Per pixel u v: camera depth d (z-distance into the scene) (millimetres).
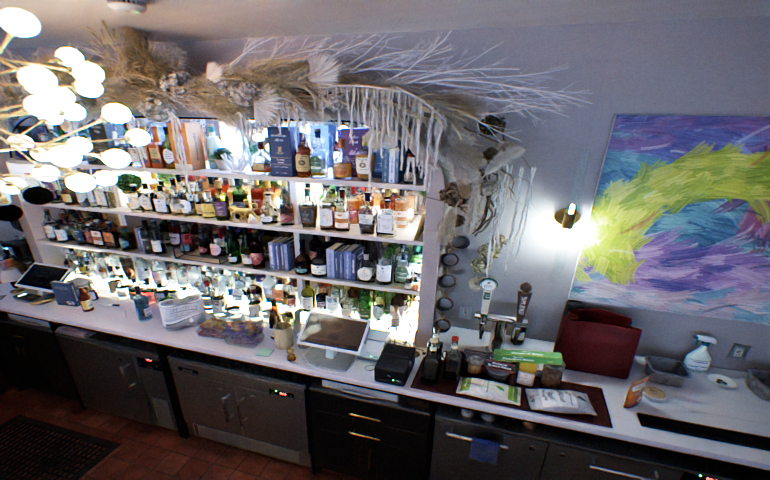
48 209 2848
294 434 2381
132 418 2840
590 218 2005
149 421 2791
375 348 2144
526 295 1975
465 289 2414
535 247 2189
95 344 2598
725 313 2001
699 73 1691
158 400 2688
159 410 2728
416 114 1590
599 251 2057
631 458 1765
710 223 1862
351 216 2304
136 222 2812
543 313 2330
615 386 1999
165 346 2372
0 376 3051
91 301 2657
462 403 1878
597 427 1731
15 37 2267
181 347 2314
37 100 1325
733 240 1863
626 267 2050
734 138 1709
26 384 3092
